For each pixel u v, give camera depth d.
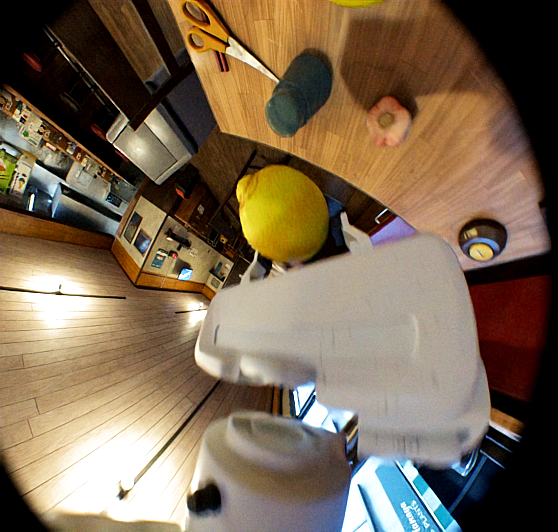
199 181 2.795
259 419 0.081
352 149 0.192
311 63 0.120
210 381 1.935
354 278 0.068
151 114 0.409
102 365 1.020
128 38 0.475
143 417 0.946
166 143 0.533
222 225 1.348
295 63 0.129
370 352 0.051
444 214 0.146
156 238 2.703
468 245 0.120
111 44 0.137
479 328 0.219
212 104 0.258
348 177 0.243
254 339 0.097
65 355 0.765
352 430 0.616
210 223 1.227
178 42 0.522
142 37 0.481
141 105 0.305
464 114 0.050
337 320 0.065
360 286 0.064
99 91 1.023
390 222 0.518
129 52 0.596
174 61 0.282
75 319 1.095
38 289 0.852
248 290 0.124
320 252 2.328
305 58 0.117
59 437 0.359
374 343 0.051
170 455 0.823
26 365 0.417
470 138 0.059
